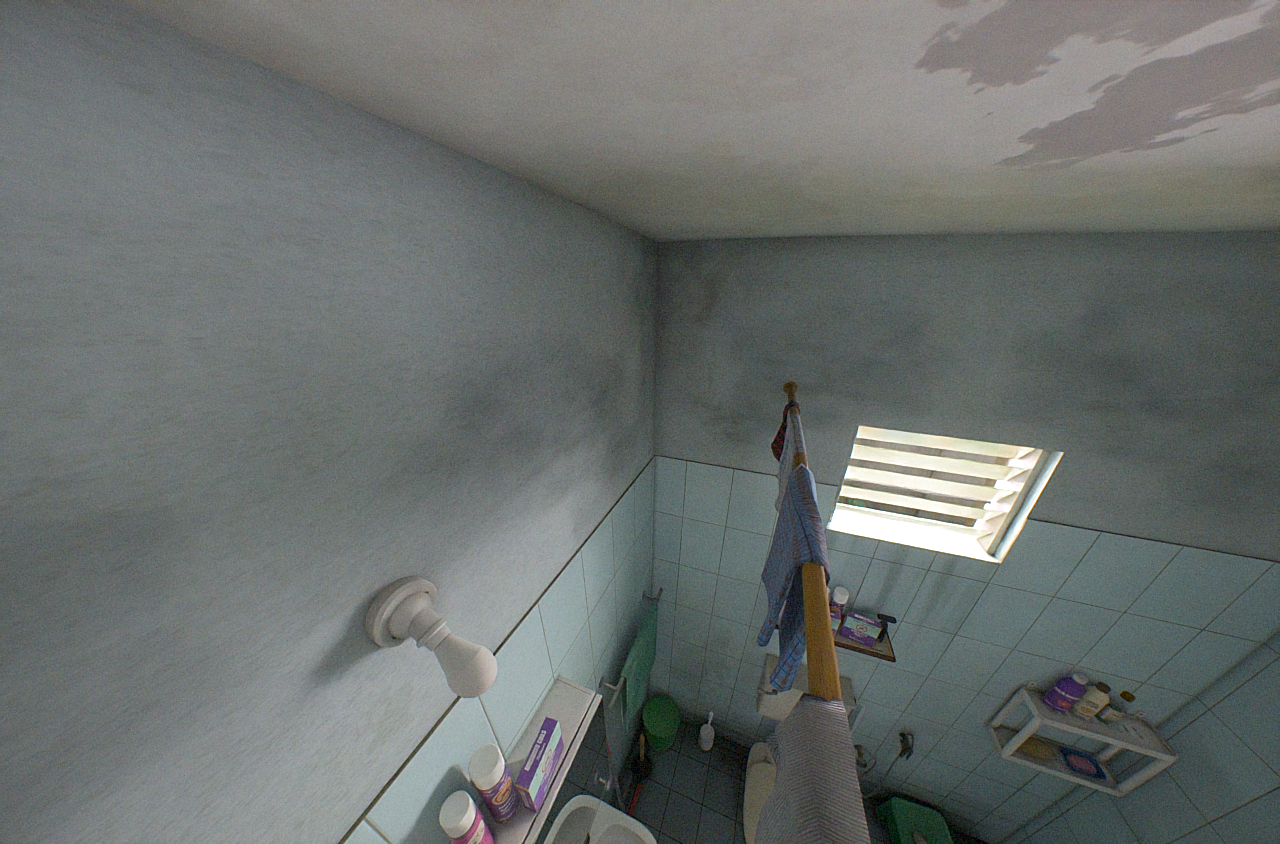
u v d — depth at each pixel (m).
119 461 0.211
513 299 0.551
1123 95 0.261
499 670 0.647
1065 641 1.095
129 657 0.225
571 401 0.776
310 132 0.275
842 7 0.198
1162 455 0.826
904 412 1.044
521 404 0.615
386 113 0.317
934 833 1.533
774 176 0.502
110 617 0.215
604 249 0.803
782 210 0.695
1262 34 0.192
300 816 0.344
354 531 0.368
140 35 0.189
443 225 0.411
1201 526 0.845
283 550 0.307
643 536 1.484
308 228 0.287
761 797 1.530
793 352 1.108
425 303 0.408
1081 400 0.855
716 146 0.406
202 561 0.256
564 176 0.511
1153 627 0.973
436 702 0.514
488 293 0.500
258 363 0.272
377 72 0.257
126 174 0.195
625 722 1.735
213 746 0.273
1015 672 1.208
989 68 0.243
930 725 1.457
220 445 0.257
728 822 1.732
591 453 0.911
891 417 1.064
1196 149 0.337
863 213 0.687
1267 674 0.856
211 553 0.260
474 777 0.534
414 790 0.482
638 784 1.861
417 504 0.442
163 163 0.208
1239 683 0.905
